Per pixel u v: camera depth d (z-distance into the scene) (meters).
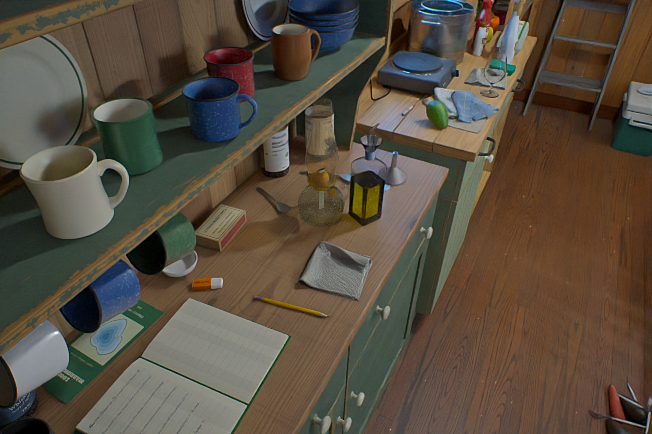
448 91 1.721
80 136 0.807
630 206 2.712
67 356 0.632
